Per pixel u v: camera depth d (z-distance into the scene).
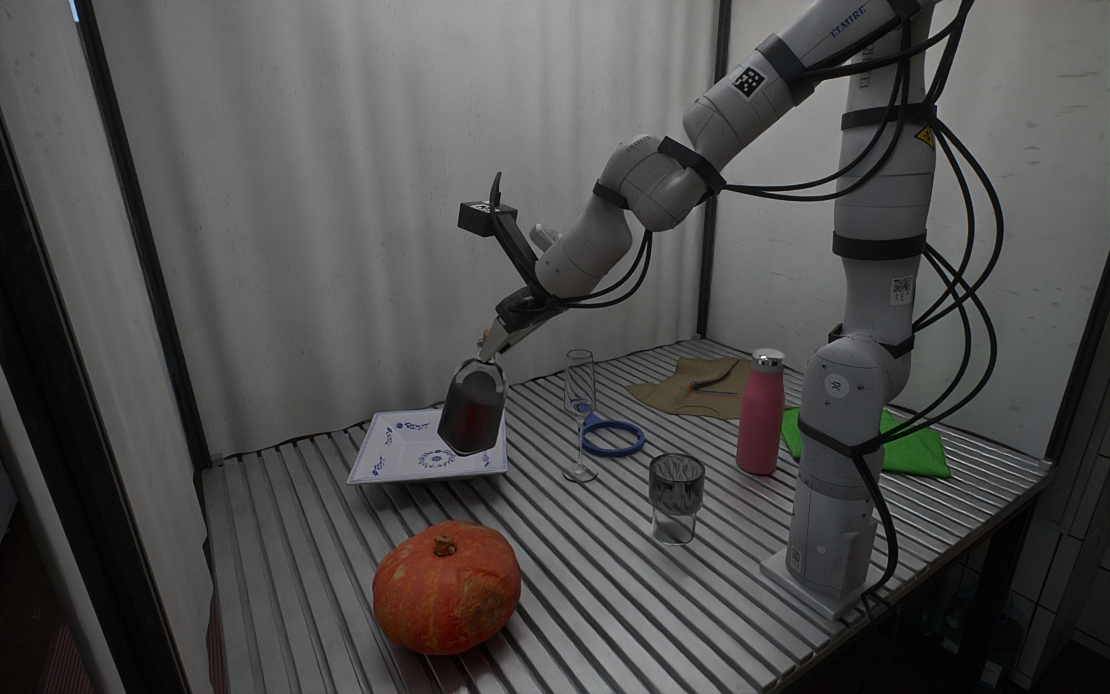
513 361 1.400
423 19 1.071
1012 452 1.092
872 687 1.441
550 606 0.746
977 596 1.163
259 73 0.957
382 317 1.194
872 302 0.665
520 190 1.284
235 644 0.692
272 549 0.852
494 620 0.662
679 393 1.317
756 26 1.384
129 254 0.808
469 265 1.269
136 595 0.252
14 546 1.980
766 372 0.965
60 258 0.374
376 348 1.203
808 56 0.545
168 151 0.925
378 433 1.091
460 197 1.212
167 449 0.676
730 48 1.464
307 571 0.808
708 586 0.777
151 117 0.903
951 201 1.118
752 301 1.565
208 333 1.032
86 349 0.393
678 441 1.144
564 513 0.947
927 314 0.654
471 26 1.130
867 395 0.632
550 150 1.302
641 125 1.420
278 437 1.150
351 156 1.071
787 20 1.321
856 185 0.590
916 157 0.569
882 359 0.636
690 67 1.445
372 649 0.683
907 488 0.992
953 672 1.237
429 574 0.660
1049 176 0.983
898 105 0.567
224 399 1.077
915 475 1.022
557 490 0.989
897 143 0.571
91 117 0.744
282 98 0.984
